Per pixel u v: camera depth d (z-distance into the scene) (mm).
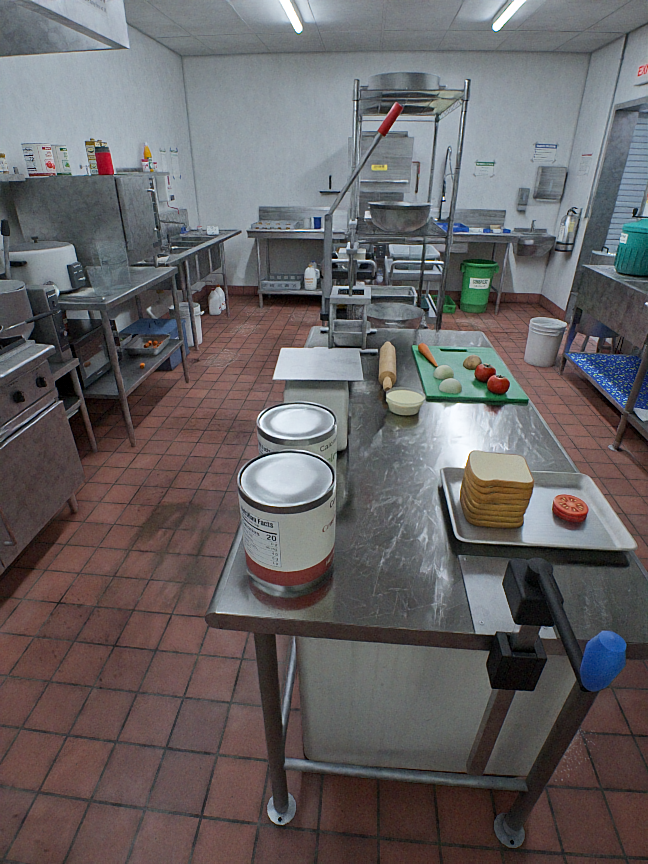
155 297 4787
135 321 4102
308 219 5646
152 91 4425
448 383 1394
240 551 834
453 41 4447
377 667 997
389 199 5442
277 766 1064
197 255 4347
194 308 4330
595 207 4589
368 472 1053
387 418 1281
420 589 758
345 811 1215
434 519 911
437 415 1297
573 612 715
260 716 1440
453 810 1214
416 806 1224
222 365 4047
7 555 1747
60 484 2060
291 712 1451
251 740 1376
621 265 3166
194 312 4345
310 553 725
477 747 786
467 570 789
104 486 2499
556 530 877
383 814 1209
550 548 839
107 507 2343
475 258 5806
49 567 1981
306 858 1125
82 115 3360
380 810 1217
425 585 766
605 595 743
